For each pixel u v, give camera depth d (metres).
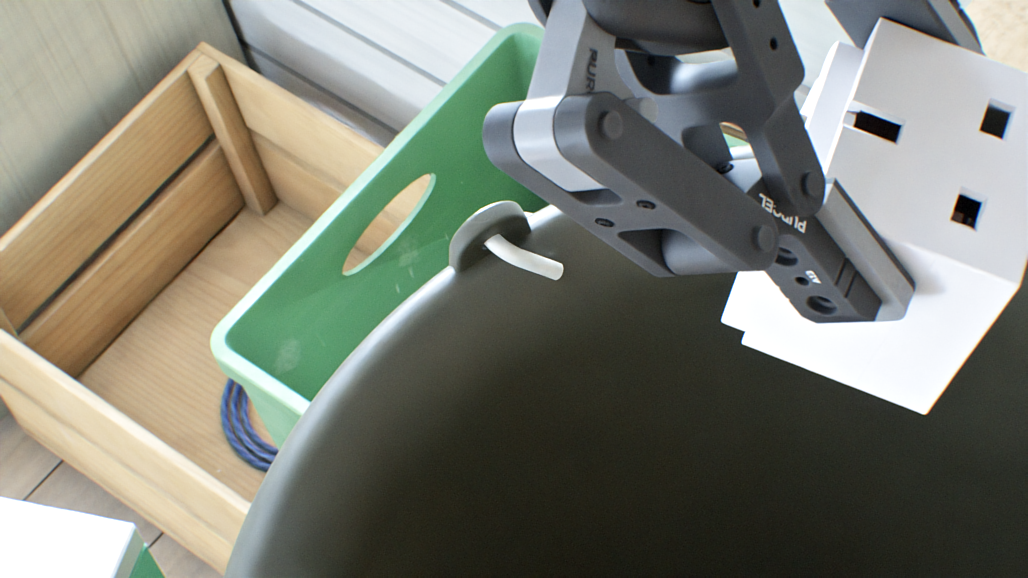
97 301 2.100
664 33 0.459
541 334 0.738
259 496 0.697
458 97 1.586
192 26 2.083
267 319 1.535
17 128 1.975
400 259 1.619
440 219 1.634
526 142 0.445
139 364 2.128
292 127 2.042
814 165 0.486
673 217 0.456
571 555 0.803
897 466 0.808
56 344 2.084
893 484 0.815
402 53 1.948
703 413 0.788
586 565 0.811
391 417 0.717
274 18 2.071
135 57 2.045
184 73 2.048
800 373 0.779
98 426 1.914
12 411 2.091
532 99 0.448
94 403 1.879
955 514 0.818
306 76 2.118
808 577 0.858
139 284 2.134
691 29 0.463
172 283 2.170
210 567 2.017
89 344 2.119
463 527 0.755
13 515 1.082
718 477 0.812
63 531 1.073
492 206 0.715
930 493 0.814
